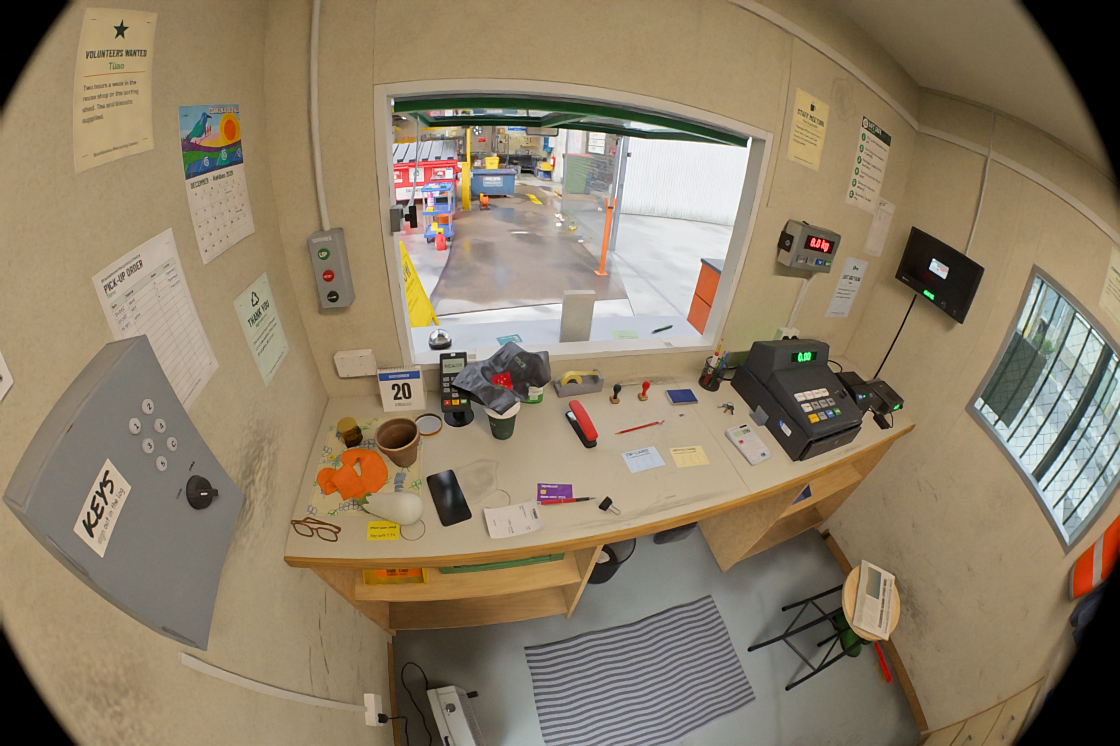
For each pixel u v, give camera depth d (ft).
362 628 3.008
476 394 2.907
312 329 2.936
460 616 3.997
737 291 3.677
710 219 28.044
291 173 2.103
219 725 0.627
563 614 4.396
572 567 3.508
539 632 4.156
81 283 0.534
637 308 12.416
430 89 2.024
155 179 0.870
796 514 5.184
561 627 4.231
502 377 3.343
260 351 2.107
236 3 0.839
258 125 1.699
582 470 2.940
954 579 2.222
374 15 1.540
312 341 3.006
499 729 2.965
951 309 2.638
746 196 3.119
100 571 0.357
